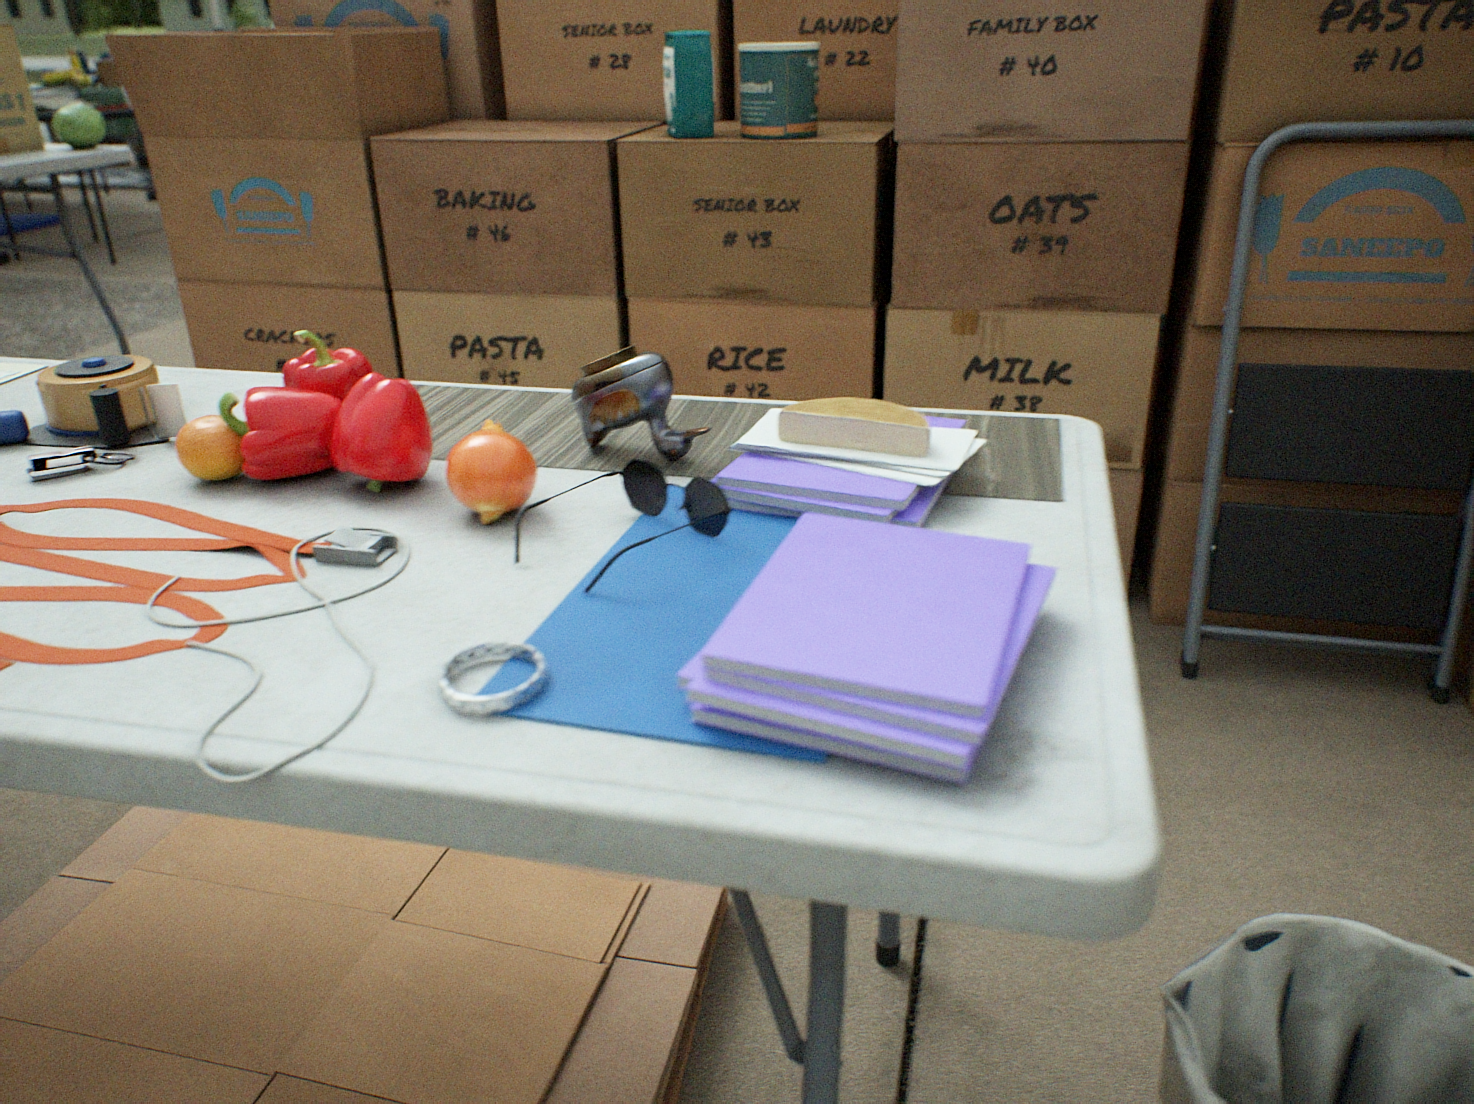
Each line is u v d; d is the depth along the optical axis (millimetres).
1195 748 1977
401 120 2557
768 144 2229
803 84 2206
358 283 2546
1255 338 2116
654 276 2387
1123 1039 1429
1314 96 1944
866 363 2358
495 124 2662
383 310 2561
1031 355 2275
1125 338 2221
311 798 698
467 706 737
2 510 1066
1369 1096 1041
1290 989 1054
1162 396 2463
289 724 736
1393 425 2004
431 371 2593
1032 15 2041
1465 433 1982
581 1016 1363
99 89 7111
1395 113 1928
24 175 3654
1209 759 1948
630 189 2326
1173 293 2437
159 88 2447
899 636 725
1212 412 2098
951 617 748
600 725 723
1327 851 1737
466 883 1563
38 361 1532
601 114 2701
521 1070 1293
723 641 717
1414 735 2004
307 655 816
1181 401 2191
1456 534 2020
